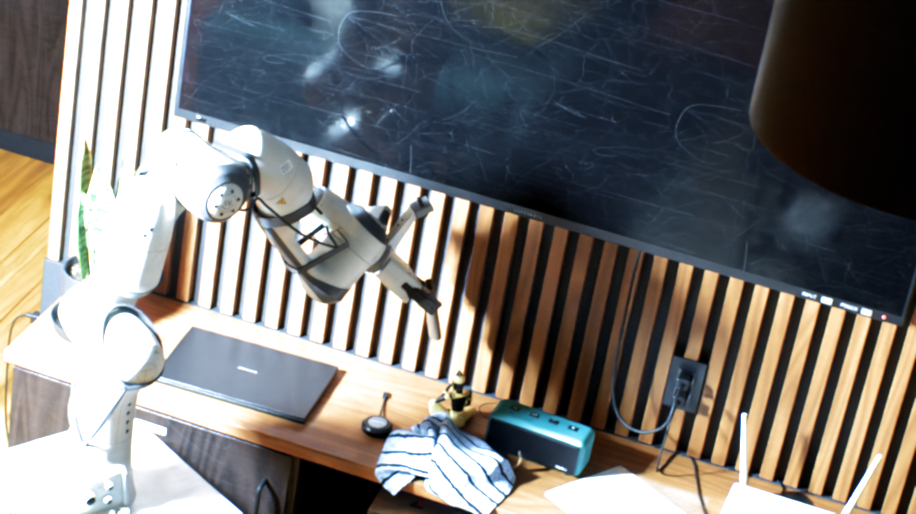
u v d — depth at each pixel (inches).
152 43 181.99
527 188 171.94
